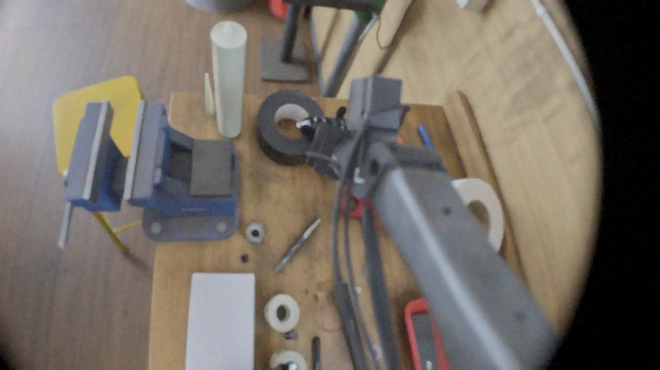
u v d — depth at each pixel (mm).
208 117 601
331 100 669
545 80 463
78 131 374
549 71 453
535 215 490
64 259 1217
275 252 510
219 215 494
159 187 374
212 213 482
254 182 558
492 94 592
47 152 1400
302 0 733
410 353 473
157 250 482
